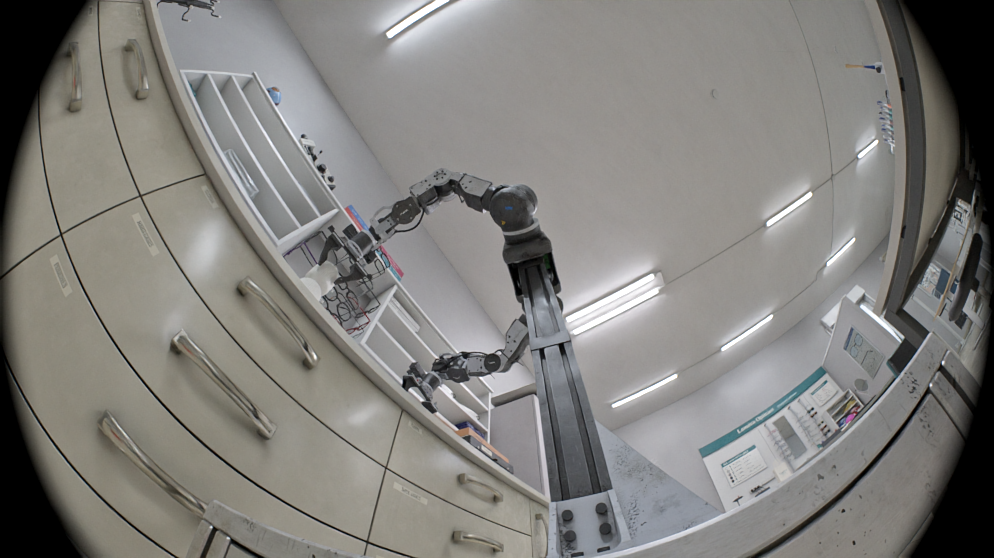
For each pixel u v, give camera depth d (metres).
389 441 0.464
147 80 0.154
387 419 0.492
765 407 2.897
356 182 1.906
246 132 0.900
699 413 3.634
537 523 0.731
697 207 2.558
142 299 0.170
